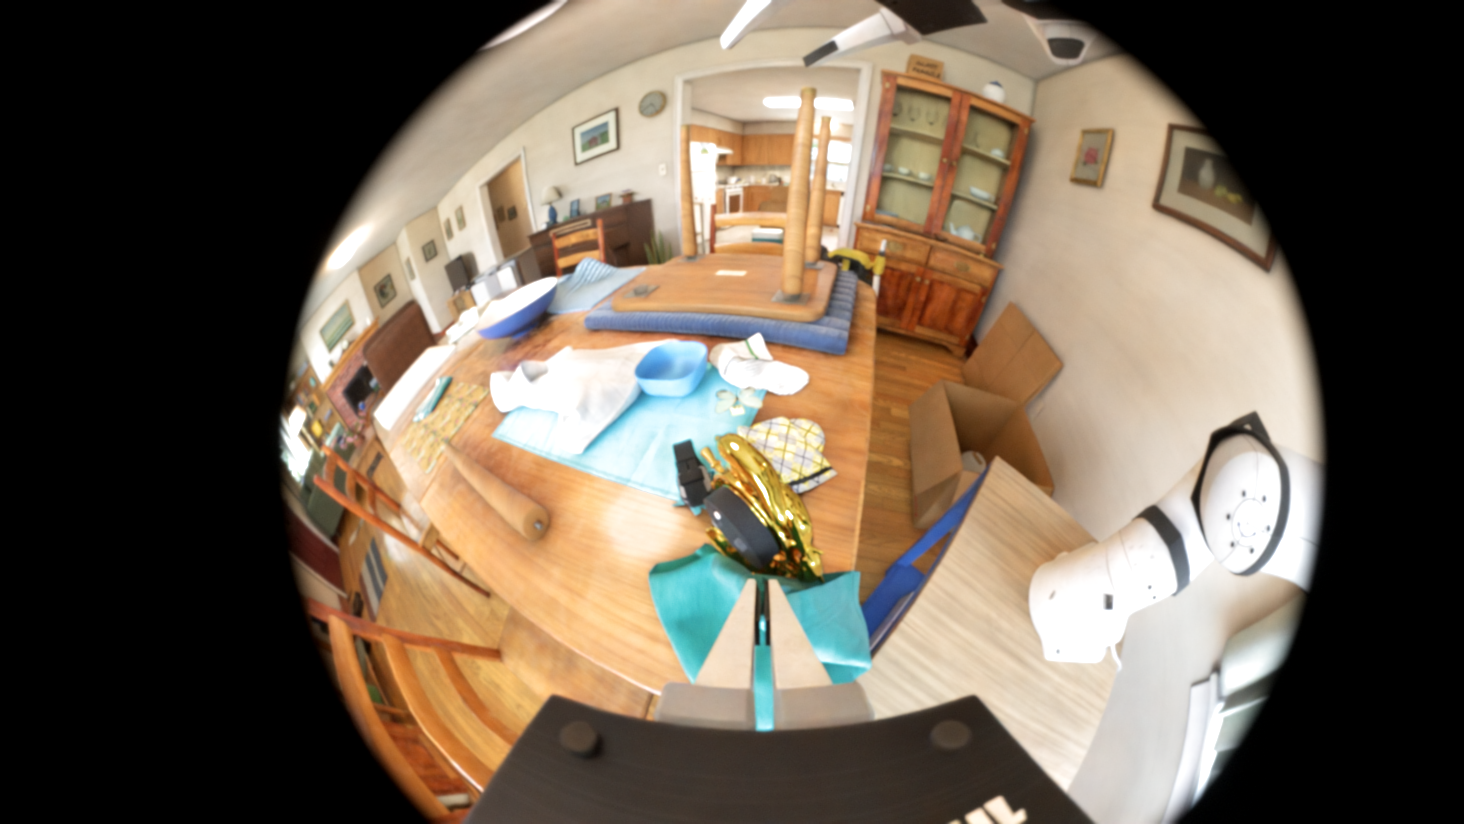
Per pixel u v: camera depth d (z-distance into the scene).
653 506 0.302
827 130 0.378
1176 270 0.267
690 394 0.411
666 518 0.295
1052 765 0.158
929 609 0.325
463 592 0.677
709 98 1.841
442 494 0.251
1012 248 1.352
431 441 0.304
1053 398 1.037
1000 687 0.254
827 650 0.162
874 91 0.883
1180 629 0.227
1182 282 0.260
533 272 1.318
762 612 0.109
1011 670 0.266
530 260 1.244
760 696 0.189
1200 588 0.210
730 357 0.424
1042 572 0.337
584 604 0.225
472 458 0.303
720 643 0.070
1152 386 0.478
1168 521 0.146
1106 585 0.208
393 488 0.792
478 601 0.686
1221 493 0.062
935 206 1.299
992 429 1.236
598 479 0.314
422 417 0.332
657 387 0.370
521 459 0.316
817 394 0.431
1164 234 0.253
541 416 0.368
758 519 0.179
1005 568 0.359
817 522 0.309
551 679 0.349
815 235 0.591
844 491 0.334
